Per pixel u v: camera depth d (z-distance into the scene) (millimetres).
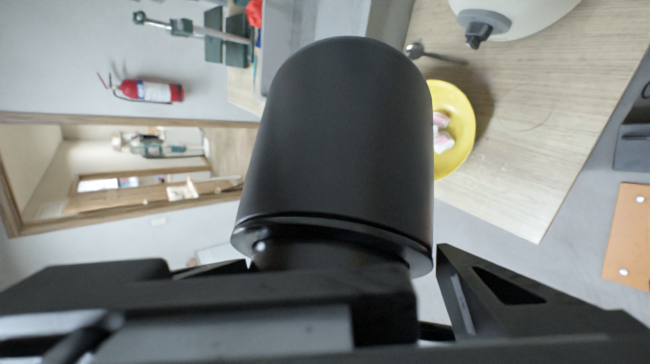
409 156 95
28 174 3282
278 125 102
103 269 55
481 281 74
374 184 82
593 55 316
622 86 300
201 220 2636
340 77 103
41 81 1592
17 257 1827
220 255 2709
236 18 1117
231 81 1353
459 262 84
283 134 97
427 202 96
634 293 867
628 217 851
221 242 2895
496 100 403
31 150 3496
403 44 515
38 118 1633
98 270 55
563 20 333
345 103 96
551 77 349
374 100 99
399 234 82
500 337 59
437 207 1402
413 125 104
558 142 350
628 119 835
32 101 1598
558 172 354
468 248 1294
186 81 2090
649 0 278
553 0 289
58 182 3685
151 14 1802
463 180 457
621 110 845
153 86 1841
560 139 348
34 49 1527
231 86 1362
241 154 3789
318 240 82
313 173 83
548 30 346
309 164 85
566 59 335
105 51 1723
